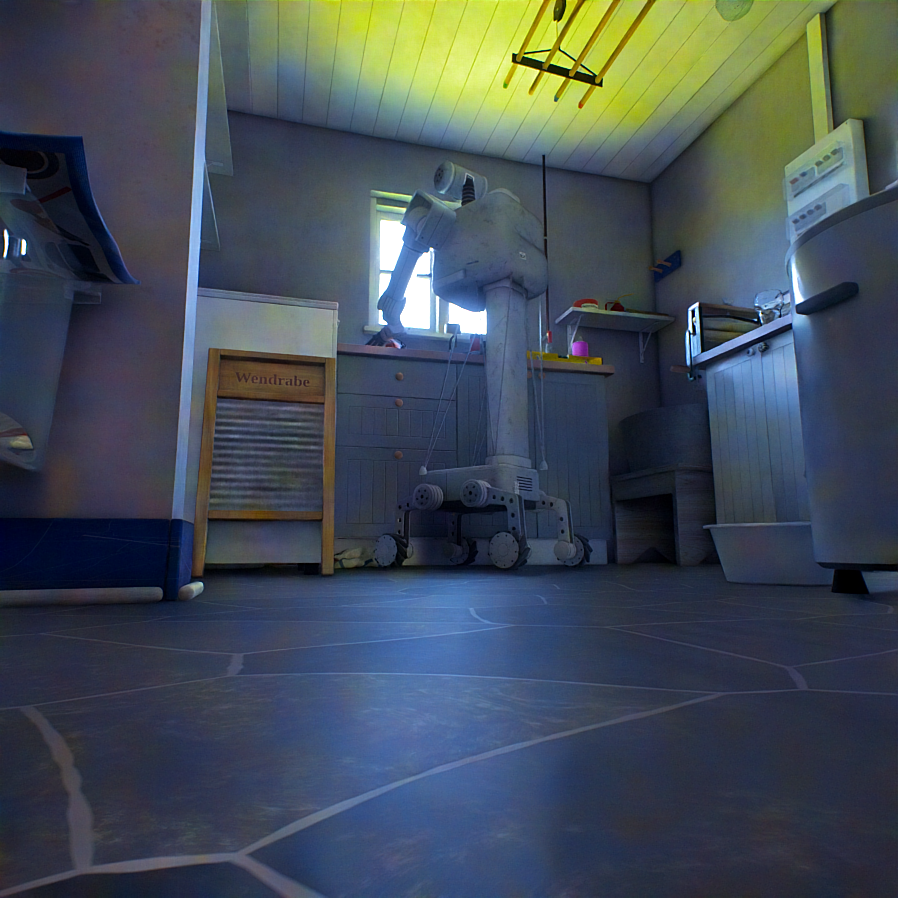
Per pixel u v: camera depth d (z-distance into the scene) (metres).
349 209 3.204
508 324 2.172
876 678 0.308
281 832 0.136
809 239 0.986
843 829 0.141
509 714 0.232
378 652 0.372
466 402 2.636
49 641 0.433
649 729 0.214
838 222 0.938
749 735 0.209
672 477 2.638
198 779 0.168
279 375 1.601
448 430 2.595
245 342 1.613
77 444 0.781
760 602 0.754
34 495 0.761
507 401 2.124
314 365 1.632
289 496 1.498
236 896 0.112
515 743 0.197
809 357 0.985
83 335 0.802
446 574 1.593
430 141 3.340
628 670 0.318
